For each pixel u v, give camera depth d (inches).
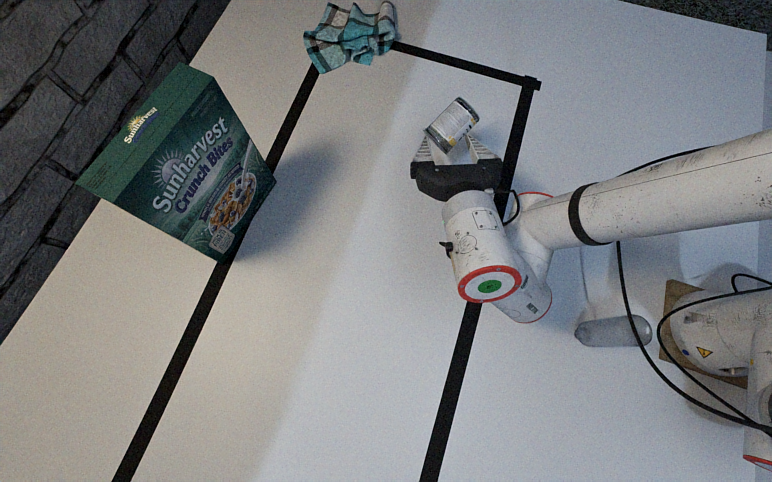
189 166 19.09
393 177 29.30
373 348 25.15
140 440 23.28
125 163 16.32
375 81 32.29
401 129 30.73
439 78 32.45
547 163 29.80
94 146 32.48
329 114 31.16
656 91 32.15
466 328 25.60
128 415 23.73
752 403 18.44
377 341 25.30
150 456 23.00
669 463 23.04
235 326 25.56
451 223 19.05
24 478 22.65
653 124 31.06
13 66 25.23
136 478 22.63
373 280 26.65
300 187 28.97
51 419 23.66
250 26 34.23
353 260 27.12
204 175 20.52
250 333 25.41
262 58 33.04
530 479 22.70
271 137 30.41
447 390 24.31
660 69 32.92
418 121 30.99
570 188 29.10
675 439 23.47
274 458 22.99
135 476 22.66
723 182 11.86
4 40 24.38
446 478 22.69
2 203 27.10
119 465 22.84
